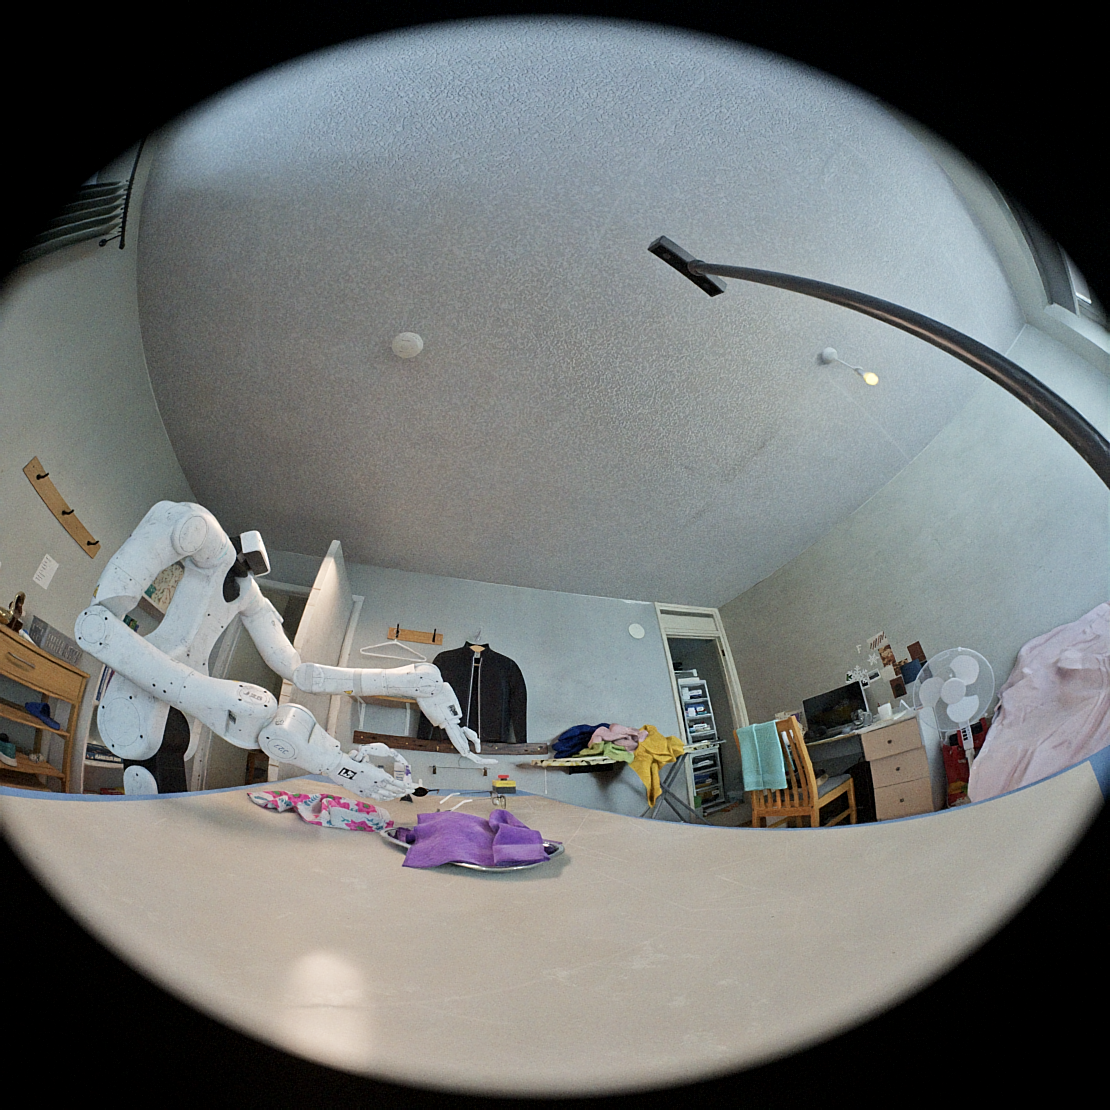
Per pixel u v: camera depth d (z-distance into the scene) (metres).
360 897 0.135
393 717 1.768
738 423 1.414
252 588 0.676
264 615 0.747
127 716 0.261
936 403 1.039
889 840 0.105
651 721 2.260
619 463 1.658
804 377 1.141
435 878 0.207
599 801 1.760
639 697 2.369
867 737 1.124
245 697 0.354
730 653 2.911
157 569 0.358
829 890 0.082
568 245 0.758
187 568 0.488
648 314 0.991
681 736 2.216
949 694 0.706
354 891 0.143
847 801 1.127
